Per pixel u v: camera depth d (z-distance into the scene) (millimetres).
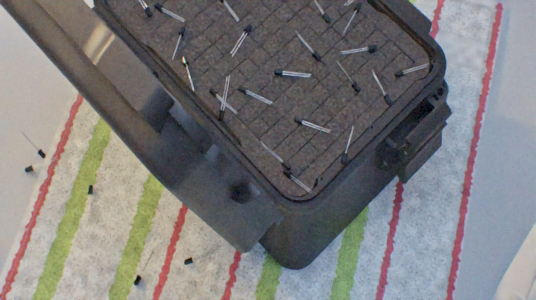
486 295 891
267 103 878
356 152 852
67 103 963
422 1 1029
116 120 686
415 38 911
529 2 1037
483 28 1016
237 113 872
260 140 861
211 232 907
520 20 1027
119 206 916
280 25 916
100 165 934
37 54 993
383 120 871
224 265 893
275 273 891
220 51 901
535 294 819
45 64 988
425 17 923
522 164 952
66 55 706
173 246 900
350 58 901
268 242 885
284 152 856
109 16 910
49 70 985
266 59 898
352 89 887
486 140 962
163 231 906
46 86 976
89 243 899
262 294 881
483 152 956
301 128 867
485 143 961
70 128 951
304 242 865
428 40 906
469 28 1015
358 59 901
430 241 908
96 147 943
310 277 890
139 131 679
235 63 896
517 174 947
